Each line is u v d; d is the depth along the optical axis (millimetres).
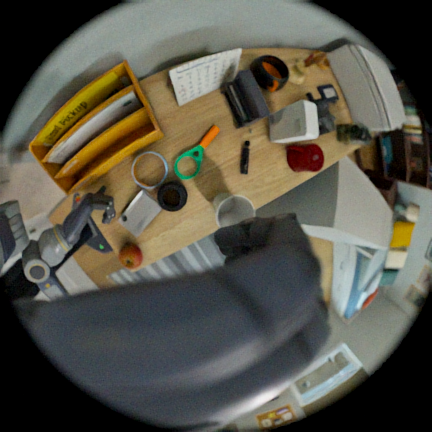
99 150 282
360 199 574
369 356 805
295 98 370
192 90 293
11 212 93
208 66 235
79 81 158
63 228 202
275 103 366
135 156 341
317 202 609
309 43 285
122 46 145
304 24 169
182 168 372
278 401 994
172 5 88
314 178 653
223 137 370
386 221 747
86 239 759
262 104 261
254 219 82
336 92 371
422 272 652
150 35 152
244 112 309
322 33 198
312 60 241
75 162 240
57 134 193
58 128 182
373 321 1331
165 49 220
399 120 258
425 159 488
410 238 913
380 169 1227
